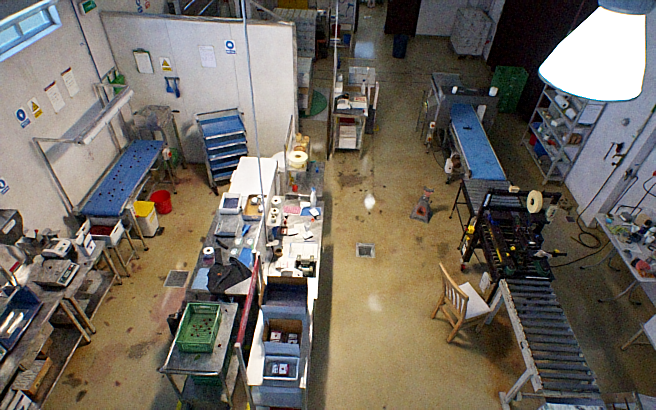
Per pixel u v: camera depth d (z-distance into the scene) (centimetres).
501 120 863.0
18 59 404.1
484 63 1098.9
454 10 1178.5
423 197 598.1
